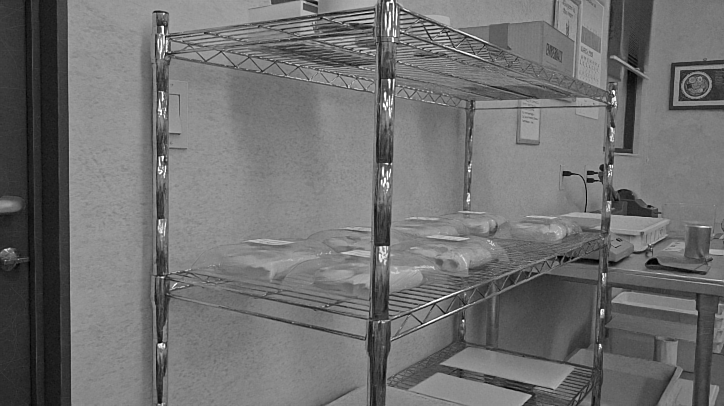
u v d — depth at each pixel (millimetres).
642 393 2217
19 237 908
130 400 1017
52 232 903
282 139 1281
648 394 2209
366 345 774
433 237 1160
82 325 938
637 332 2988
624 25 3574
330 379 1474
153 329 1009
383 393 775
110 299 974
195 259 1111
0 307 892
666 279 1698
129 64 976
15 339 913
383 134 748
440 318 896
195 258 1111
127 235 992
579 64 2992
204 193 1118
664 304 3849
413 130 1724
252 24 869
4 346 900
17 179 901
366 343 774
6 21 874
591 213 2691
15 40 886
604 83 3425
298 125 1320
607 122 1710
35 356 923
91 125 929
